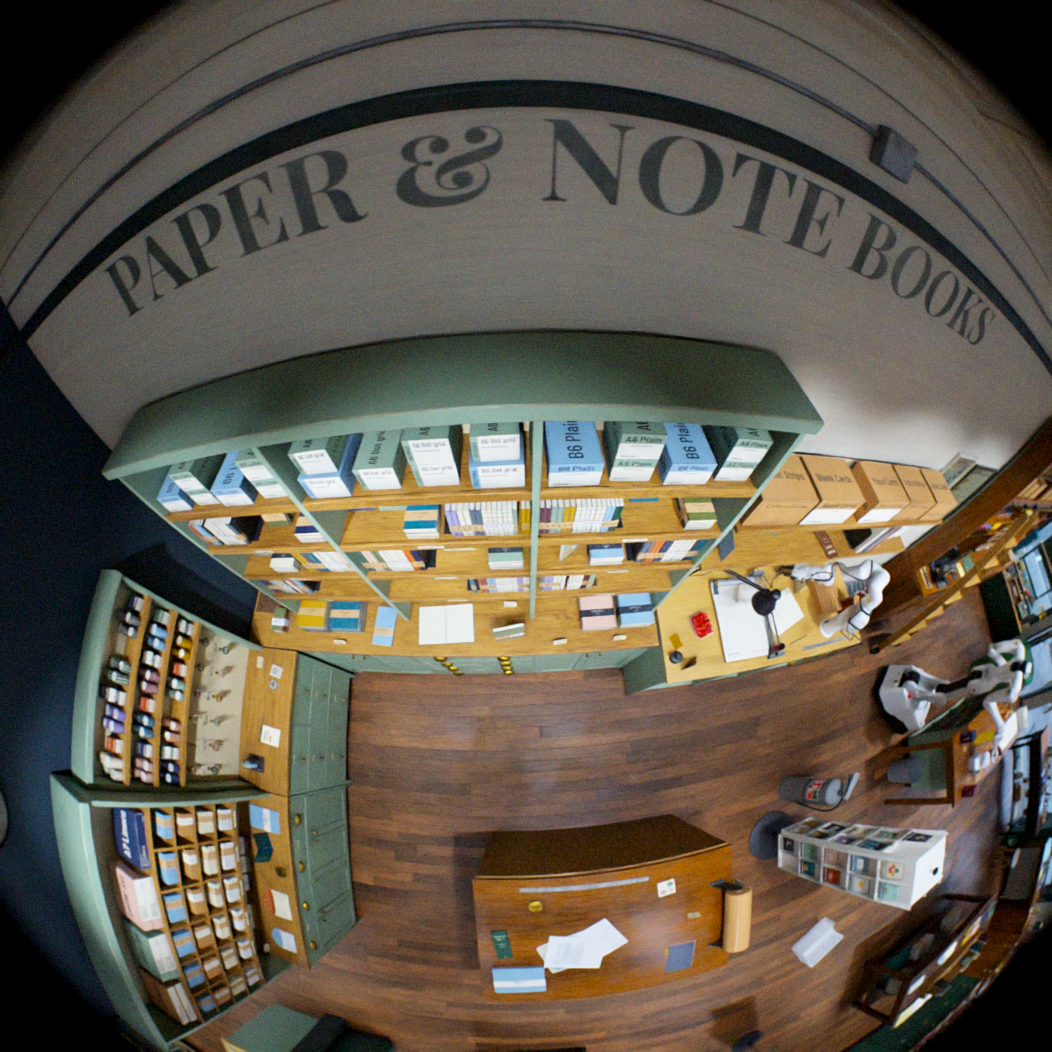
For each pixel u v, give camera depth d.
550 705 2.528
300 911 1.070
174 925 0.381
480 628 1.910
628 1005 1.172
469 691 2.572
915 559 2.039
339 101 0.277
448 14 0.155
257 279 0.565
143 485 0.801
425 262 0.623
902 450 1.117
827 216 0.441
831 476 1.074
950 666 2.361
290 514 1.201
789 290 0.640
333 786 1.914
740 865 1.806
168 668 1.125
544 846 1.719
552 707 2.520
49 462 0.545
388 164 0.420
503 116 0.362
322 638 1.851
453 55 0.239
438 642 1.861
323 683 2.087
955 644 2.479
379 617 1.902
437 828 2.054
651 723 2.445
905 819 1.649
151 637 1.027
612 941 1.052
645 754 2.332
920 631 2.624
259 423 0.650
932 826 1.481
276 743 1.533
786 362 0.836
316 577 1.376
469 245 0.600
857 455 1.175
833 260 0.535
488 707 2.516
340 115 0.294
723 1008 0.981
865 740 2.174
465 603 1.976
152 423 0.695
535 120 0.372
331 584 1.643
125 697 0.785
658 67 0.250
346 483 0.913
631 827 1.926
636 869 1.269
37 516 0.502
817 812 1.929
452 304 0.721
